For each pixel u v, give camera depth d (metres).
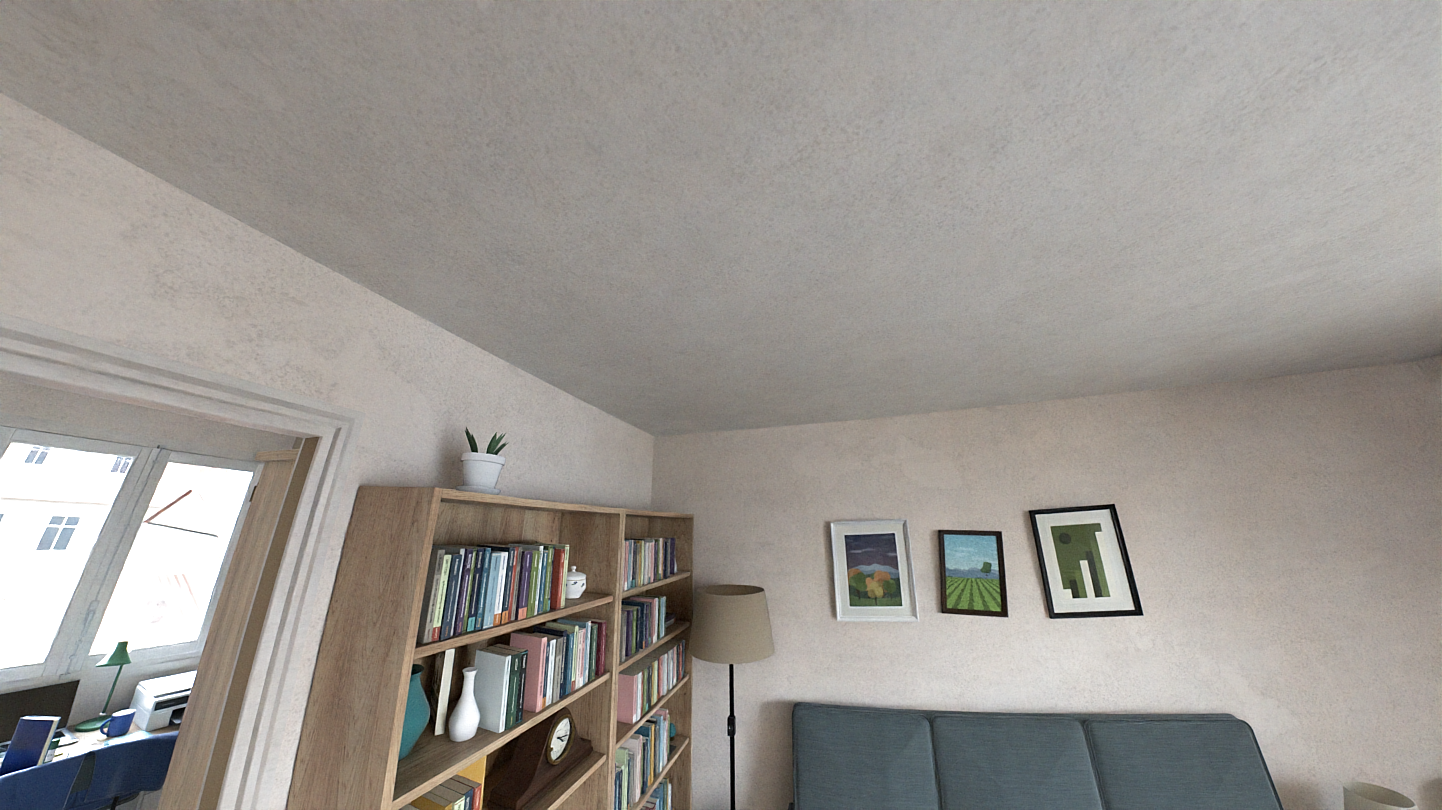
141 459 1.720
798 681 1.732
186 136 0.473
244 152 0.509
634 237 0.758
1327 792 1.004
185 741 0.711
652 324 1.099
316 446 0.744
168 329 0.539
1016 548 1.647
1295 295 0.869
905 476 1.925
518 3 0.375
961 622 1.614
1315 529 1.273
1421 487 1.181
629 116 0.514
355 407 0.834
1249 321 1.015
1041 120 0.493
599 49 0.427
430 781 0.614
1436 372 1.246
